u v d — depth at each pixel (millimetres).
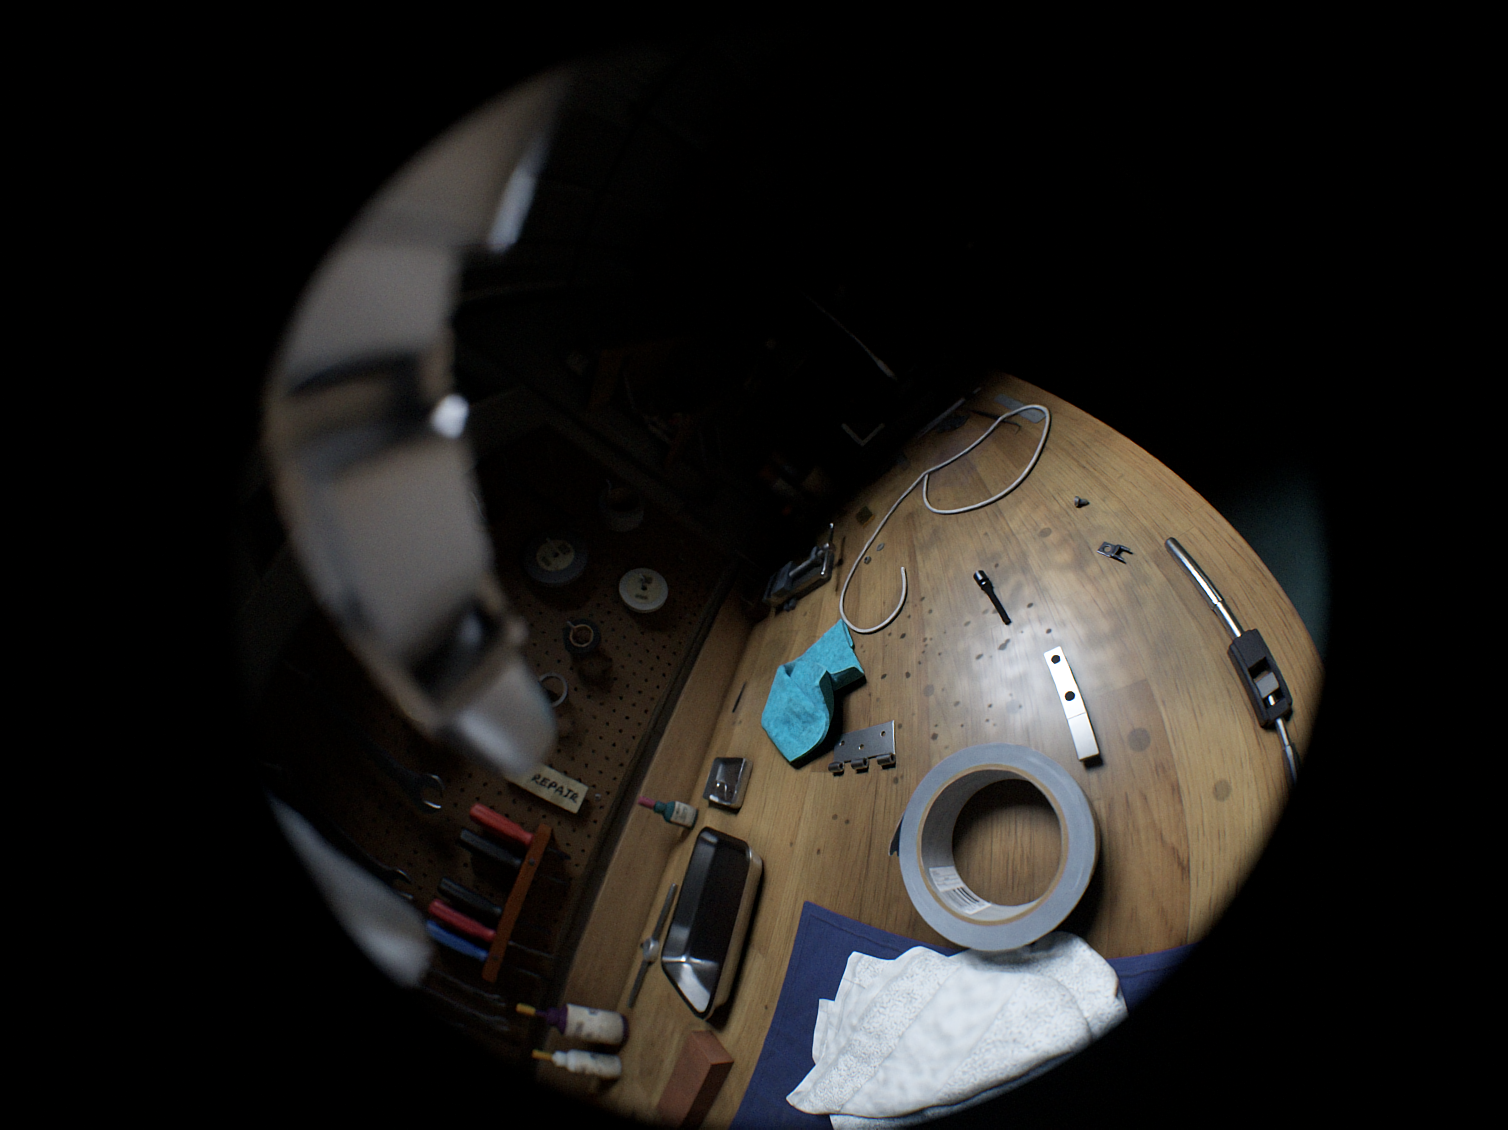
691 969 180
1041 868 91
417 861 143
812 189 1425
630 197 742
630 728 445
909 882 114
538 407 607
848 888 168
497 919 159
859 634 370
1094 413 988
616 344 923
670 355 872
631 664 498
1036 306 1907
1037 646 176
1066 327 1393
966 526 312
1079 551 178
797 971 132
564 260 829
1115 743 99
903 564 377
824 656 387
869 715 277
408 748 212
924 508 406
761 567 828
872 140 1051
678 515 755
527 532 467
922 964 81
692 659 605
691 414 660
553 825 299
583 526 550
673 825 406
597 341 863
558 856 278
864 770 239
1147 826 59
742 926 187
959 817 150
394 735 204
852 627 382
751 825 298
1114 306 966
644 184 742
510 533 444
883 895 146
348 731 142
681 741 491
